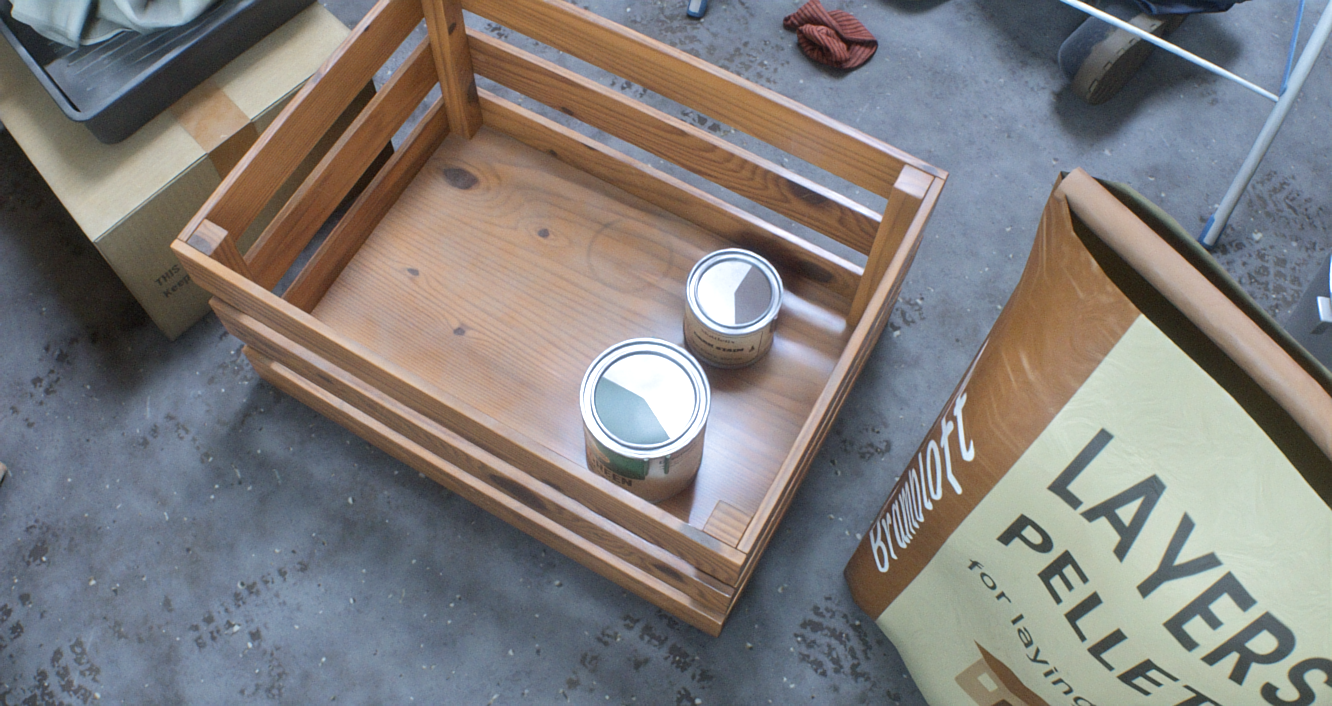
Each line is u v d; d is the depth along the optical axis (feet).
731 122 3.192
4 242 3.769
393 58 4.109
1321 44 3.240
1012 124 4.002
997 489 2.115
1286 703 1.829
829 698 3.133
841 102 4.030
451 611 3.235
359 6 4.224
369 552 3.308
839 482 3.414
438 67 3.591
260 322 3.070
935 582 2.746
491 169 3.848
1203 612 1.858
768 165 3.295
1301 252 3.788
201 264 2.788
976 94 4.058
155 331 3.618
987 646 2.653
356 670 3.154
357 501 3.376
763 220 3.579
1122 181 3.903
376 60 3.260
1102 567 2.009
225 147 3.173
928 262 3.747
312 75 3.261
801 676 3.161
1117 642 2.049
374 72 3.282
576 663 3.174
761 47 4.137
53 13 3.046
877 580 2.978
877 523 2.887
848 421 3.500
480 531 3.341
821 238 3.783
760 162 3.299
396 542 3.323
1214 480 1.829
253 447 3.446
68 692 3.095
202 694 3.110
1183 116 4.040
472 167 3.852
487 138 3.904
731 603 2.924
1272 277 3.740
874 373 3.571
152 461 3.420
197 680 3.127
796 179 3.275
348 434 3.469
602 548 2.993
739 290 3.388
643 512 2.521
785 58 4.115
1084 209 1.904
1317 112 4.074
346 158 3.372
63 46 3.160
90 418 3.480
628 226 3.753
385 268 3.680
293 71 3.262
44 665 3.127
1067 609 2.155
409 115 3.601
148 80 3.039
